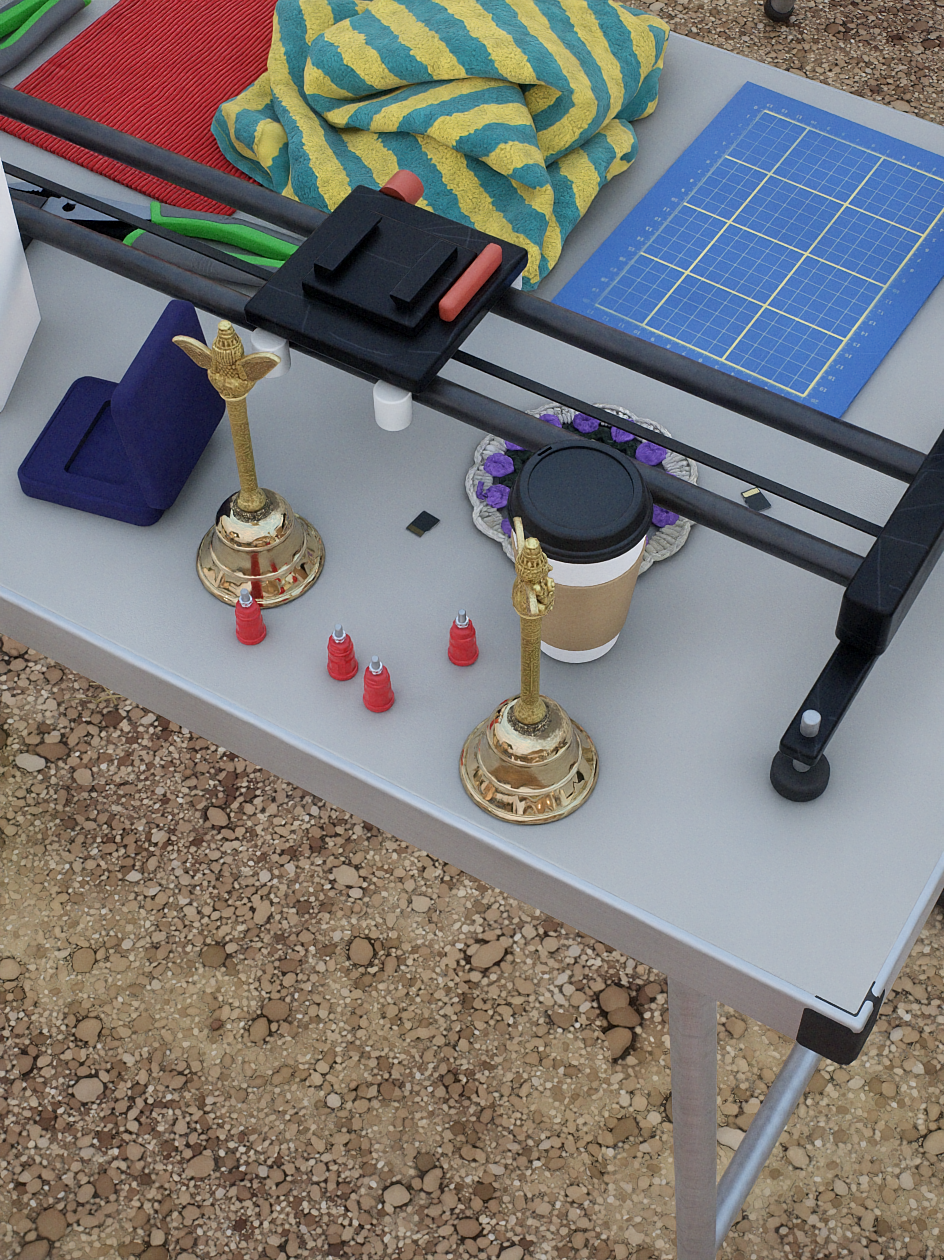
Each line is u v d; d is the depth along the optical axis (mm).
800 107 1228
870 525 965
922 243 1154
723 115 1224
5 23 1279
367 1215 1574
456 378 1100
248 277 1136
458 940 1717
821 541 936
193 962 1709
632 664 983
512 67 1148
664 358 1008
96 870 1764
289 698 975
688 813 932
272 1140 1612
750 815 931
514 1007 1679
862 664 929
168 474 1017
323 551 1025
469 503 1046
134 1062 1655
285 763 980
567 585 920
